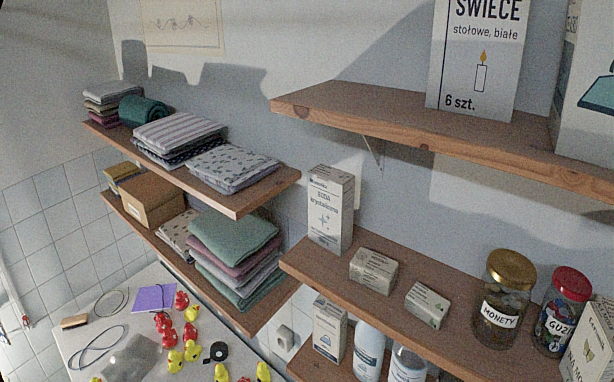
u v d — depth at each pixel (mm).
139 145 964
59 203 1394
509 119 425
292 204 936
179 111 1208
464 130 399
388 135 427
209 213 955
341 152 759
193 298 1645
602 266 462
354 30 642
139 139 979
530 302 560
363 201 761
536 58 452
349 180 644
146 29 1194
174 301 1625
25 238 1281
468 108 454
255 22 812
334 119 477
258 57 843
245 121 961
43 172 1306
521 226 542
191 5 962
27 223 1280
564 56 360
